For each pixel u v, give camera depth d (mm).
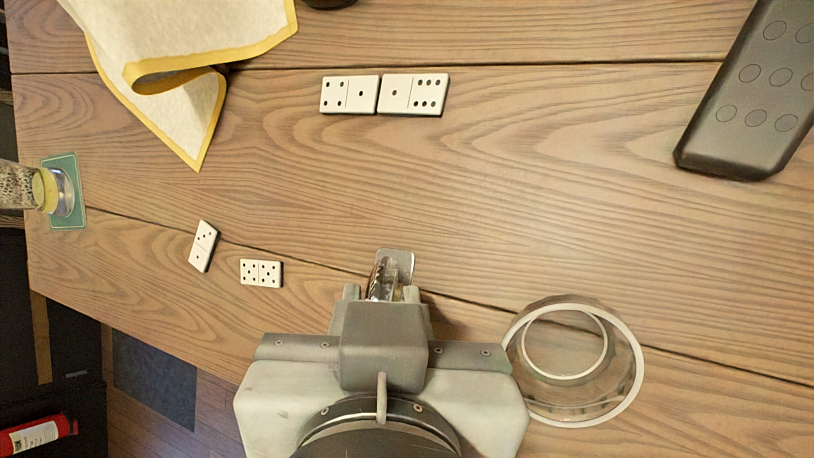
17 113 499
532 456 262
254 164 329
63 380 2243
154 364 2150
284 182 317
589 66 207
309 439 122
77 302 517
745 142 172
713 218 195
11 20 465
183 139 362
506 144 233
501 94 229
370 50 262
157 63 251
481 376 145
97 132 425
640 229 210
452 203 255
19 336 1986
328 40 275
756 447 204
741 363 200
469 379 143
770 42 163
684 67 189
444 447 110
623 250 215
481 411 130
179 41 268
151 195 401
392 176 272
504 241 244
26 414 2104
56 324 2122
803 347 188
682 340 210
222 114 335
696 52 186
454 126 246
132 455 2475
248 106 320
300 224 317
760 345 195
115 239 447
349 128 280
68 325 2178
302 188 310
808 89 160
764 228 186
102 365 2439
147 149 391
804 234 180
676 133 195
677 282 206
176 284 409
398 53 254
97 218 457
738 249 192
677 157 190
